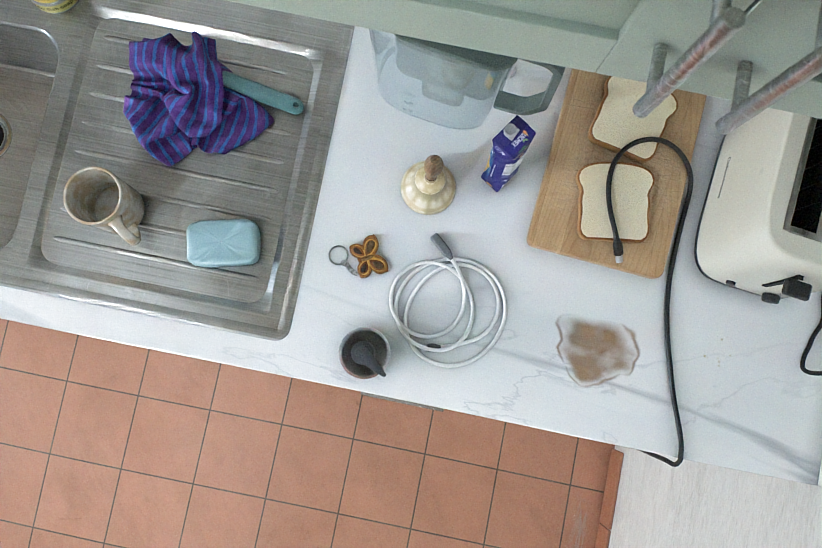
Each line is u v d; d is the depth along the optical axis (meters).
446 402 1.015
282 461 1.902
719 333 1.025
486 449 1.905
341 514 1.890
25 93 1.225
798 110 0.522
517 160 0.924
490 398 1.016
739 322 1.026
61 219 1.043
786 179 0.851
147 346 1.022
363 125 1.052
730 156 0.989
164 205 1.045
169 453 1.904
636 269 1.013
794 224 0.901
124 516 1.889
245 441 1.906
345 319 1.026
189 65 1.010
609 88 1.023
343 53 1.057
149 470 1.900
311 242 1.036
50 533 1.885
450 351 1.022
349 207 1.041
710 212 0.998
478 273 1.032
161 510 1.890
